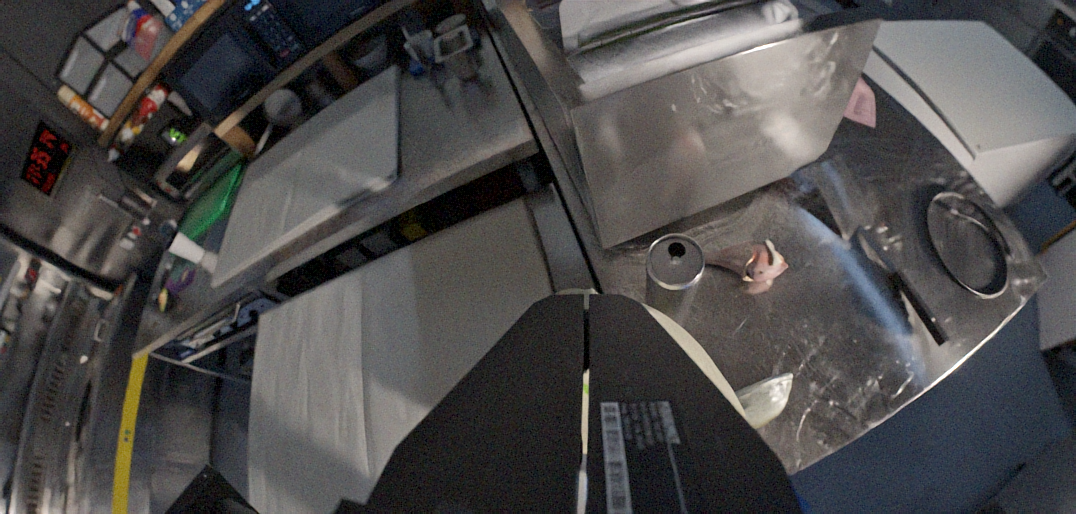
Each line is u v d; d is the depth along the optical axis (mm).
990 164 528
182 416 1528
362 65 1144
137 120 886
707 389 60
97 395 1026
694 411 56
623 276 475
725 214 464
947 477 577
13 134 579
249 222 925
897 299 315
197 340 984
